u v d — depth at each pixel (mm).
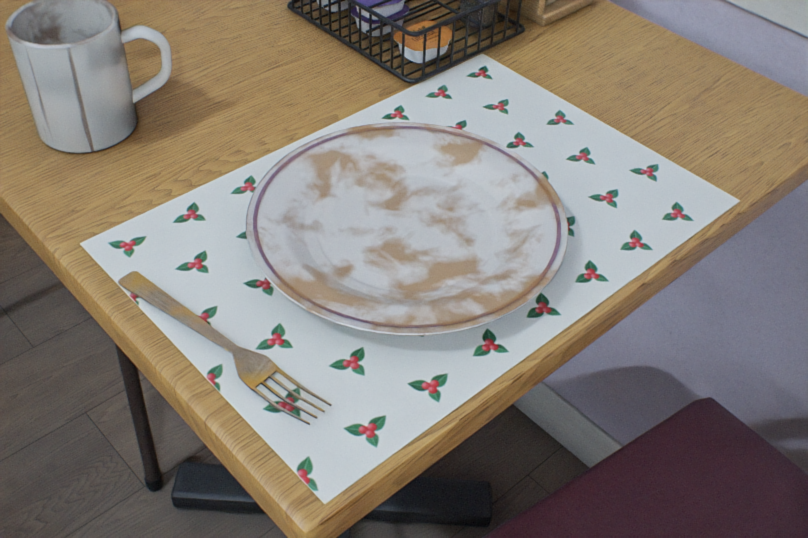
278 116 779
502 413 1496
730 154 759
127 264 643
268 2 921
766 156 759
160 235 665
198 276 636
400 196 697
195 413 557
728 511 851
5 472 1388
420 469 554
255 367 572
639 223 691
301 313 614
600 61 858
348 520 524
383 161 721
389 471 530
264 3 919
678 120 792
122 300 619
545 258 635
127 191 702
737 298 1053
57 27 734
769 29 872
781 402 1074
